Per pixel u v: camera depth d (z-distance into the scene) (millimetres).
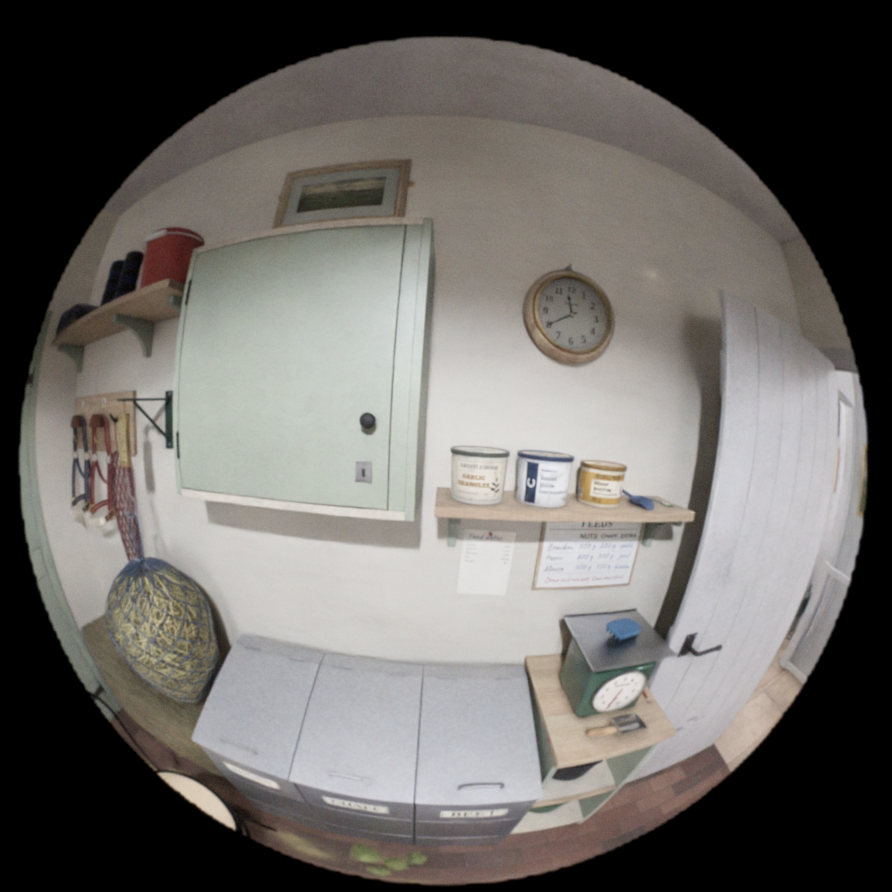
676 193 729
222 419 625
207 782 660
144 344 781
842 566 857
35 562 431
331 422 627
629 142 653
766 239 721
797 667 995
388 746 671
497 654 980
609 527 899
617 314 815
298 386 616
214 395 617
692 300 799
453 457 760
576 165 733
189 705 809
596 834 579
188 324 590
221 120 465
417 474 690
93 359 821
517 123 705
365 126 709
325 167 720
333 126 704
